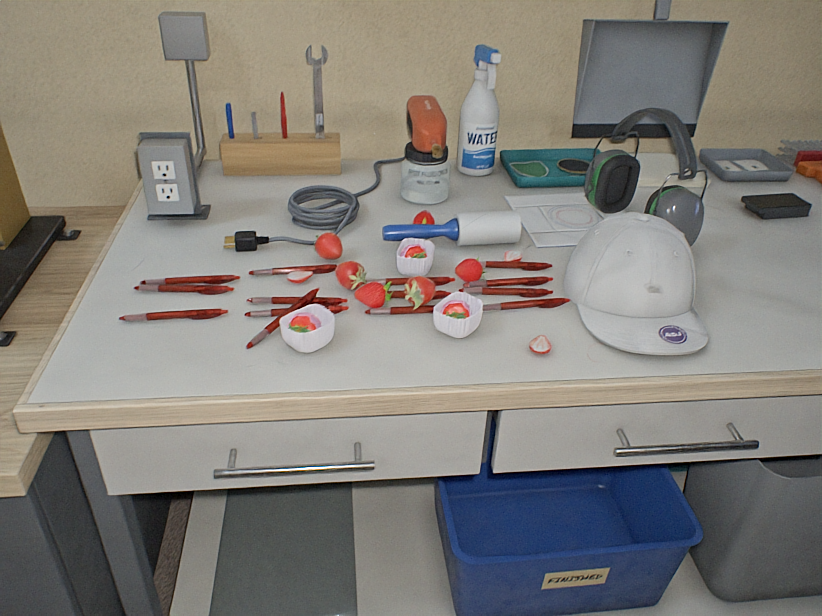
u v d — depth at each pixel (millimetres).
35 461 876
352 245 1125
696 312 975
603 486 1591
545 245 1144
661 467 1359
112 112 1374
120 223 1163
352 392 818
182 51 1286
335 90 1397
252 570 1384
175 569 1629
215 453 888
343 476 936
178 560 1650
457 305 907
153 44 1313
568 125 1491
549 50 1399
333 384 829
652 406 925
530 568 1204
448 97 1430
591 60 1372
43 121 1369
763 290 1048
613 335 913
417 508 1529
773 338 941
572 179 1343
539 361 881
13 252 1224
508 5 1343
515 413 905
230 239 1098
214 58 1338
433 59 1384
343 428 887
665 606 1347
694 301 1015
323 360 867
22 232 1287
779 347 924
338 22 1327
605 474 1577
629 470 1489
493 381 844
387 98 1417
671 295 931
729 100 1499
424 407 836
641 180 1364
